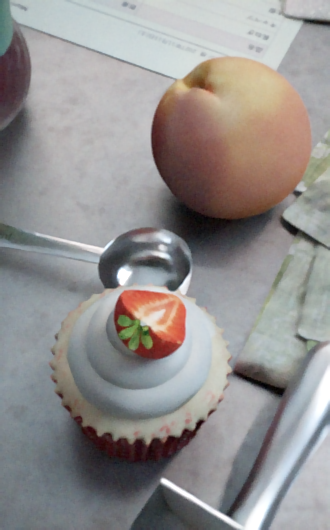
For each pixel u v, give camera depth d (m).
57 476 0.393
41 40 0.527
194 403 0.367
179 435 0.365
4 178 0.475
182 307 0.369
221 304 0.440
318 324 0.428
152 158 0.485
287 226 0.464
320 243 0.453
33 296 0.439
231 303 0.440
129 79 0.513
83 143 0.488
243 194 0.428
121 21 0.536
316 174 0.477
